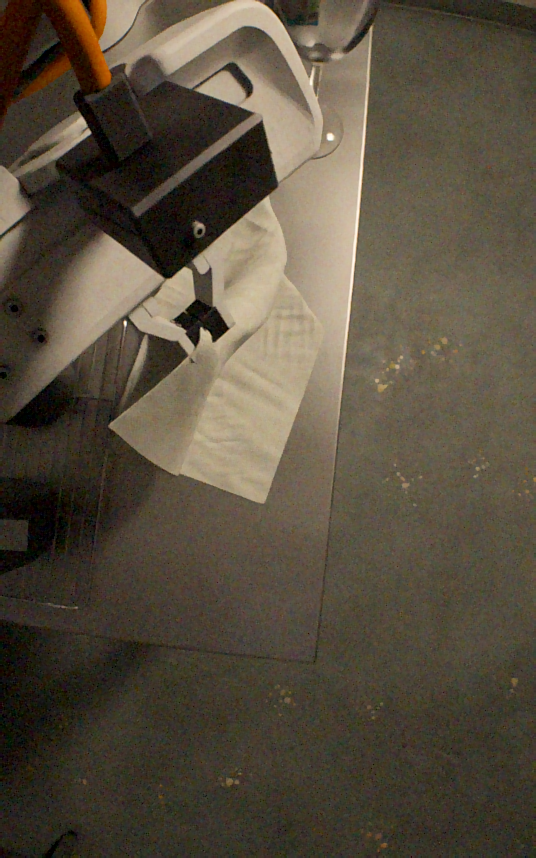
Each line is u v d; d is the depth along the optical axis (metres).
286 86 0.189
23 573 0.430
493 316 1.380
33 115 0.474
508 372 1.365
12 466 0.421
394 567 1.312
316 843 1.235
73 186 0.121
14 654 1.283
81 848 1.228
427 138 1.435
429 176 1.422
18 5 0.078
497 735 1.266
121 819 1.239
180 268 0.122
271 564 0.432
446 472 1.337
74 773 1.251
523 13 1.416
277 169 0.207
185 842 1.233
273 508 0.437
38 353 0.182
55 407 0.403
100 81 0.095
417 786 1.252
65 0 0.079
